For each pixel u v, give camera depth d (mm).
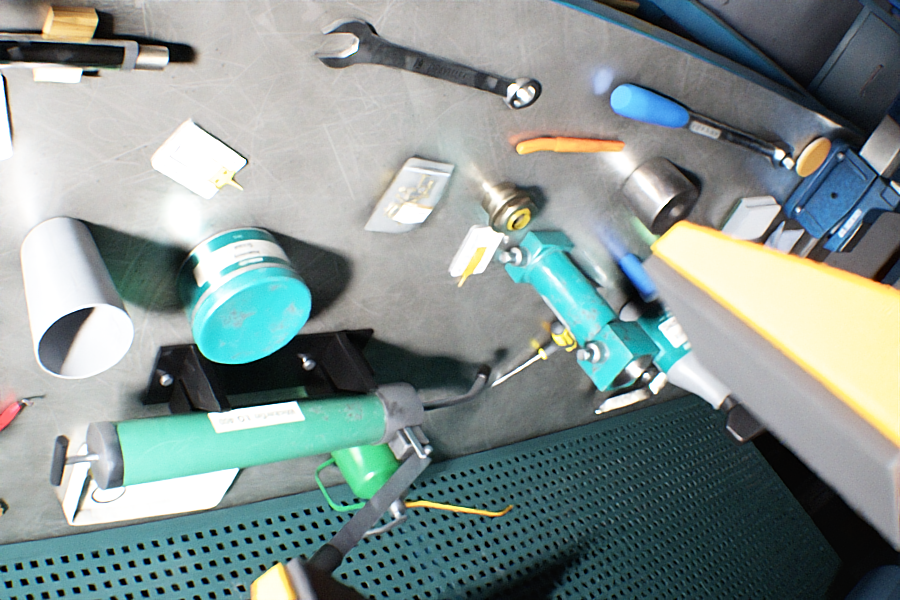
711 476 1553
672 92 806
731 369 69
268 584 71
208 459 647
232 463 668
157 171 534
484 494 1217
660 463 1501
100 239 547
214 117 527
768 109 950
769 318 59
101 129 478
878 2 2772
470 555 1110
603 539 1299
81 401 666
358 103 593
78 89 444
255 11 479
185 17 452
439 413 1091
